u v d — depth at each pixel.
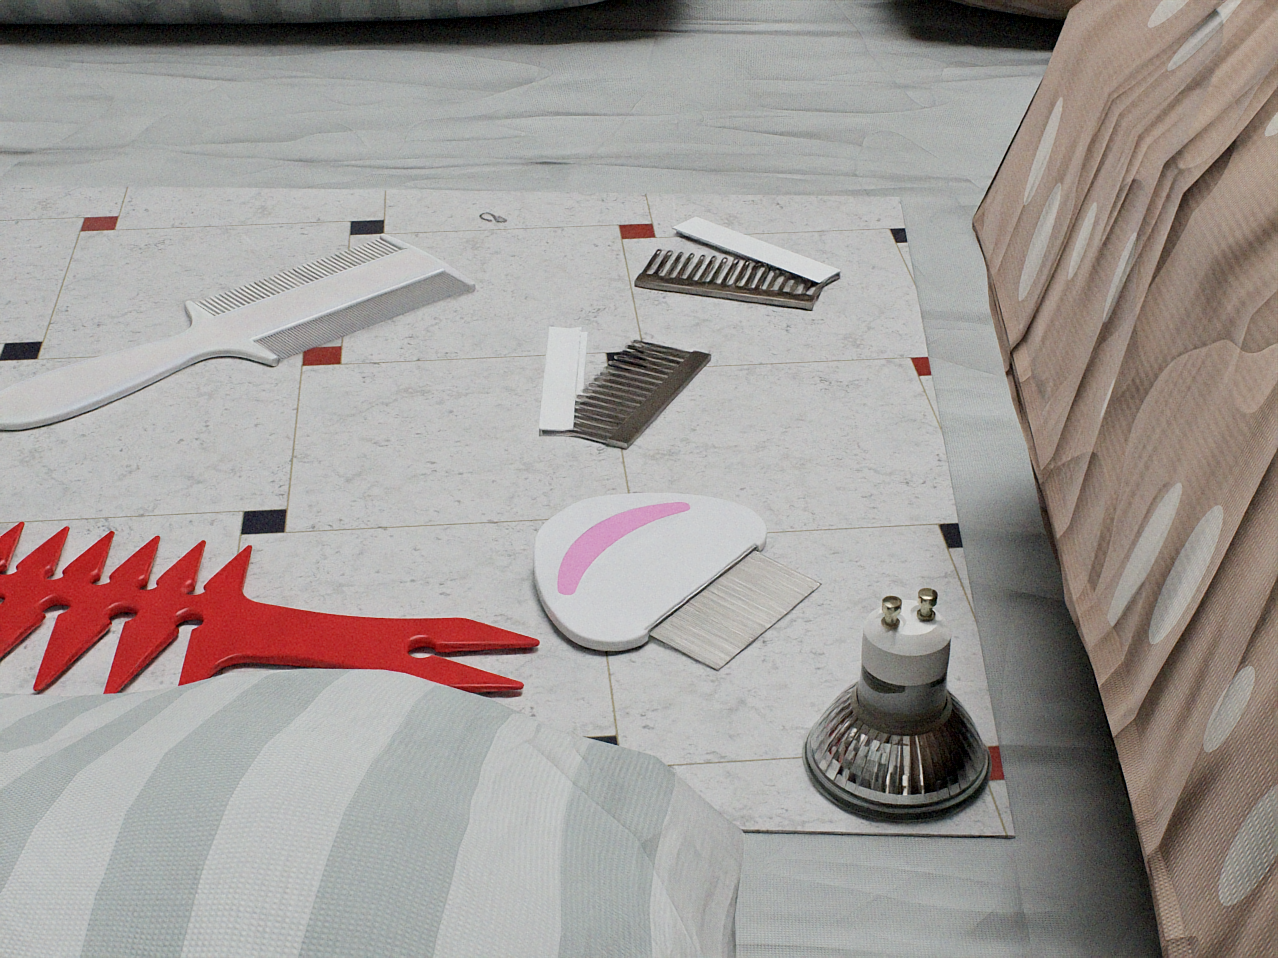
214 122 0.928
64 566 0.621
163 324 0.756
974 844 0.516
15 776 0.342
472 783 0.335
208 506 0.650
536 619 0.597
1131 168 0.473
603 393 0.708
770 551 0.627
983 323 0.758
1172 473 0.404
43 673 0.570
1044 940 0.487
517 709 0.561
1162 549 0.399
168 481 0.663
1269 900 0.318
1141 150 0.468
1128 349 0.443
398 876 0.297
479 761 0.345
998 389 0.716
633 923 0.314
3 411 0.693
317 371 0.725
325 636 0.583
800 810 0.525
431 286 0.777
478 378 0.721
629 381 0.716
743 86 0.965
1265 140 0.419
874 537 0.634
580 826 0.335
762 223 0.831
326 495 0.655
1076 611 0.432
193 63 0.992
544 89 0.962
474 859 0.308
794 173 0.877
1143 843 0.367
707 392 0.712
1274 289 0.379
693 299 0.773
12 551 0.623
